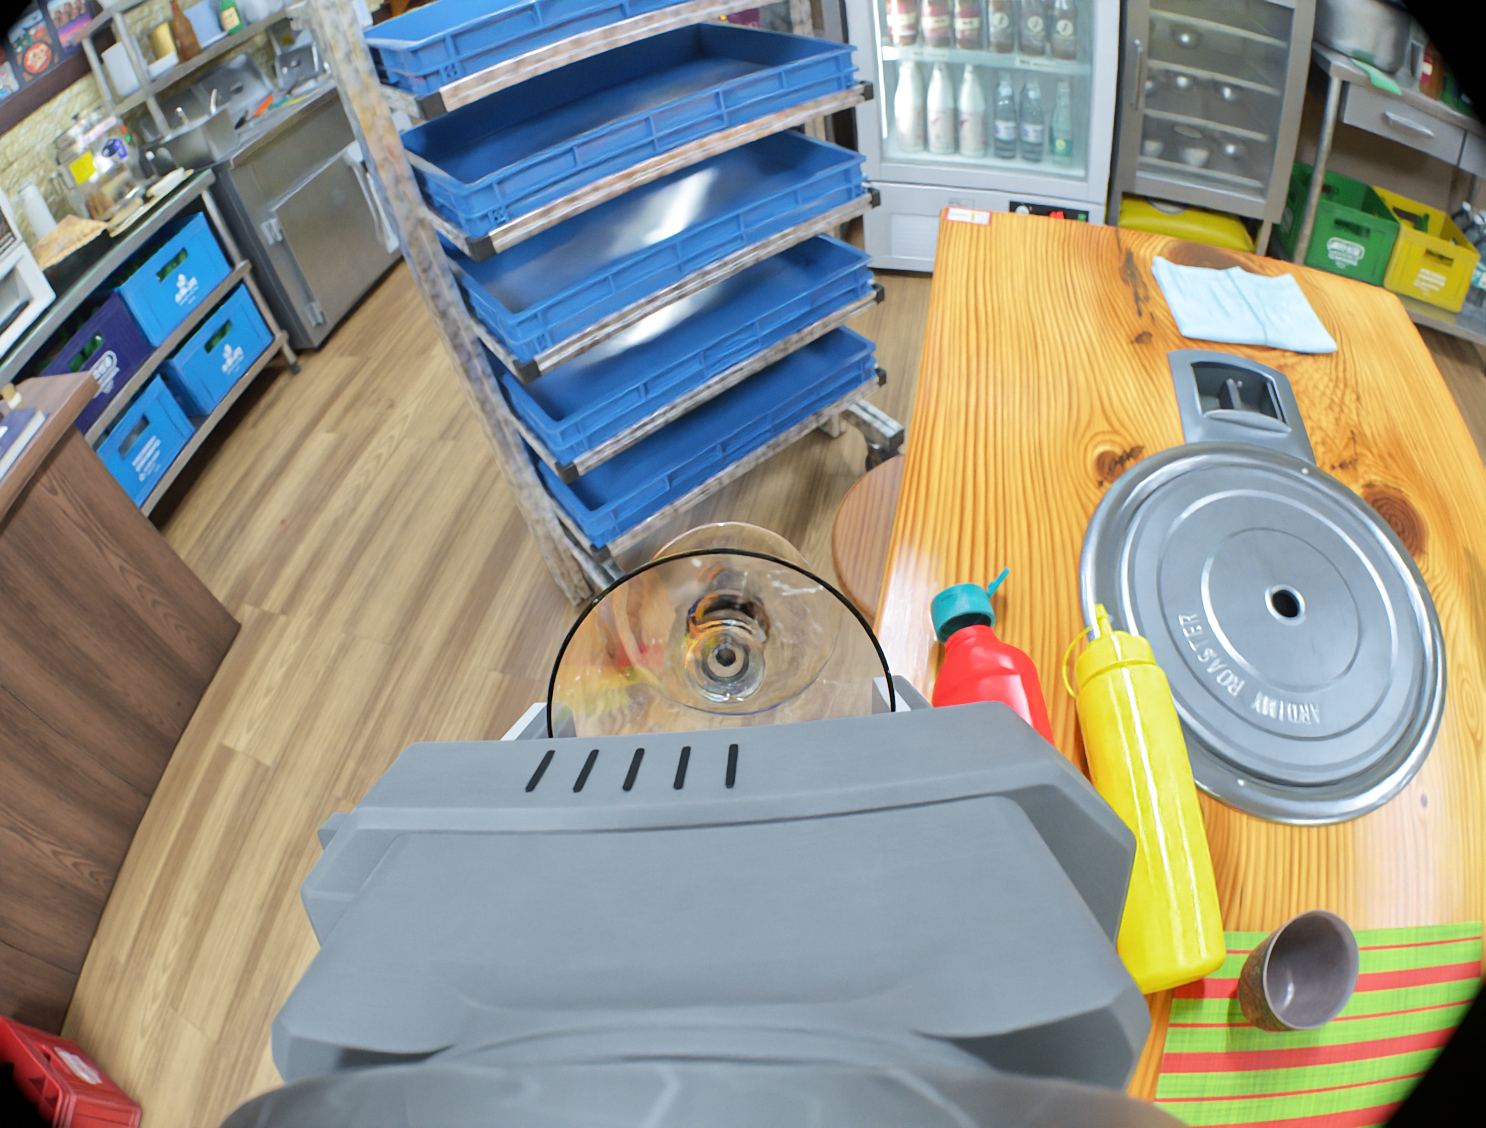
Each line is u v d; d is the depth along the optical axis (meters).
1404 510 0.541
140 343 1.687
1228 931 0.379
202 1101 0.935
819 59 0.899
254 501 1.946
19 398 1.123
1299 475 0.587
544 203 0.835
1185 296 0.761
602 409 1.081
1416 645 0.454
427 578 1.653
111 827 1.245
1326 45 1.245
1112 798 0.410
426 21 0.890
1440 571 0.492
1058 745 0.489
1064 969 0.056
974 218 0.923
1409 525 0.530
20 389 1.216
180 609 1.453
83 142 1.409
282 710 1.484
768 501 1.638
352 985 0.060
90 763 1.202
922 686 0.537
